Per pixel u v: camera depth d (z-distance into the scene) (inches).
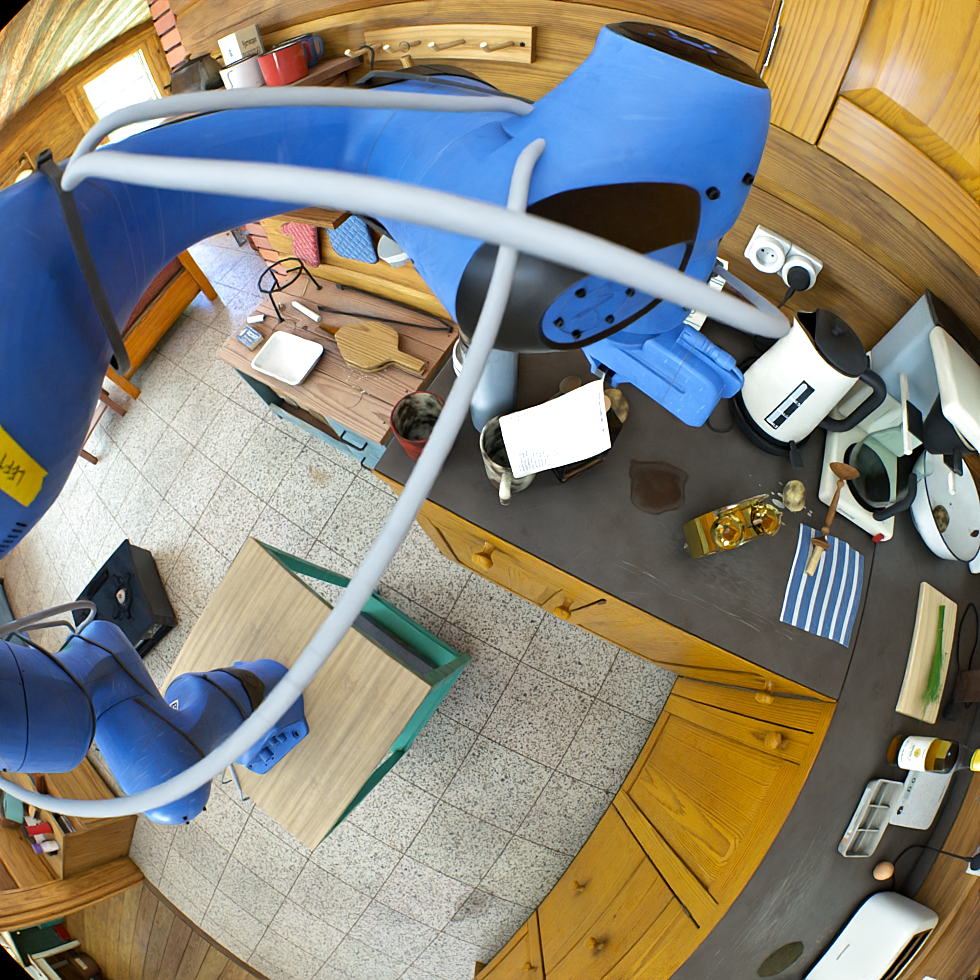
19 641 45.71
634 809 35.45
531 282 4.89
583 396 17.49
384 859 43.08
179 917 31.55
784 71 5.65
